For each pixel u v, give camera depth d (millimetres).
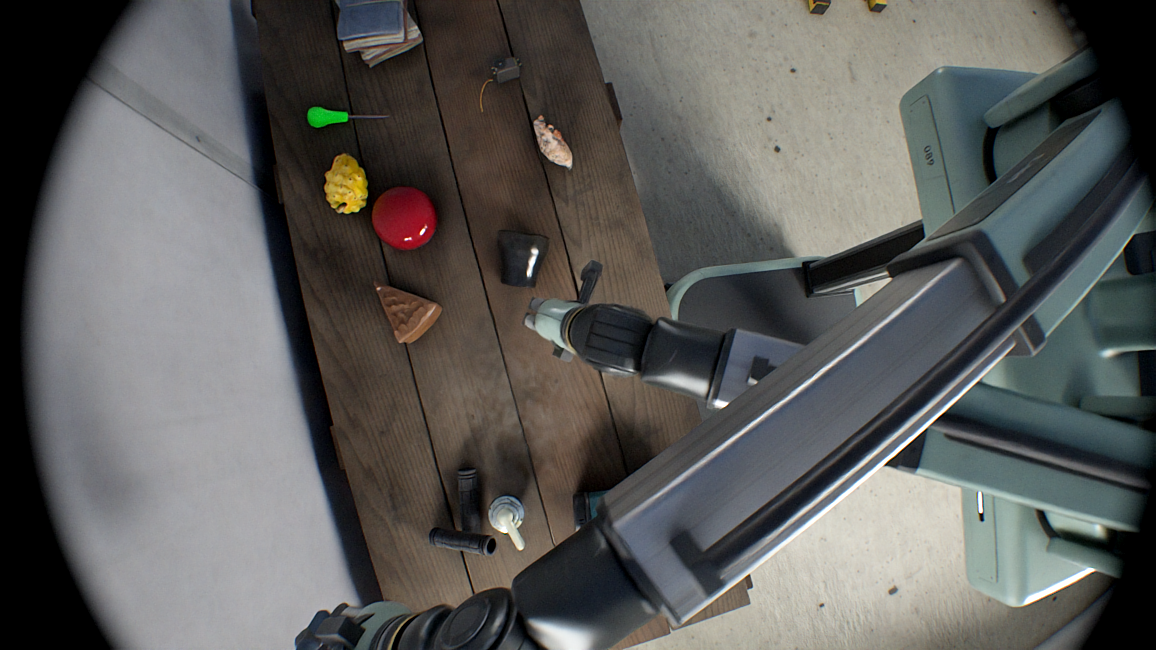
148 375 509
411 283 856
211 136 748
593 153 898
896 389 284
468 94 885
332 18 873
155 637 403
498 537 842
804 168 1638
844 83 1674
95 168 472
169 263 588
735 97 1633
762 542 235
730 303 1314
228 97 825
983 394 369
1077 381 476
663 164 1596
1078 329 480
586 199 892
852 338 297
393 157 867
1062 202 295
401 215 808
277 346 825
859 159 1659
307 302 838
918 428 284
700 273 1316
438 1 892
